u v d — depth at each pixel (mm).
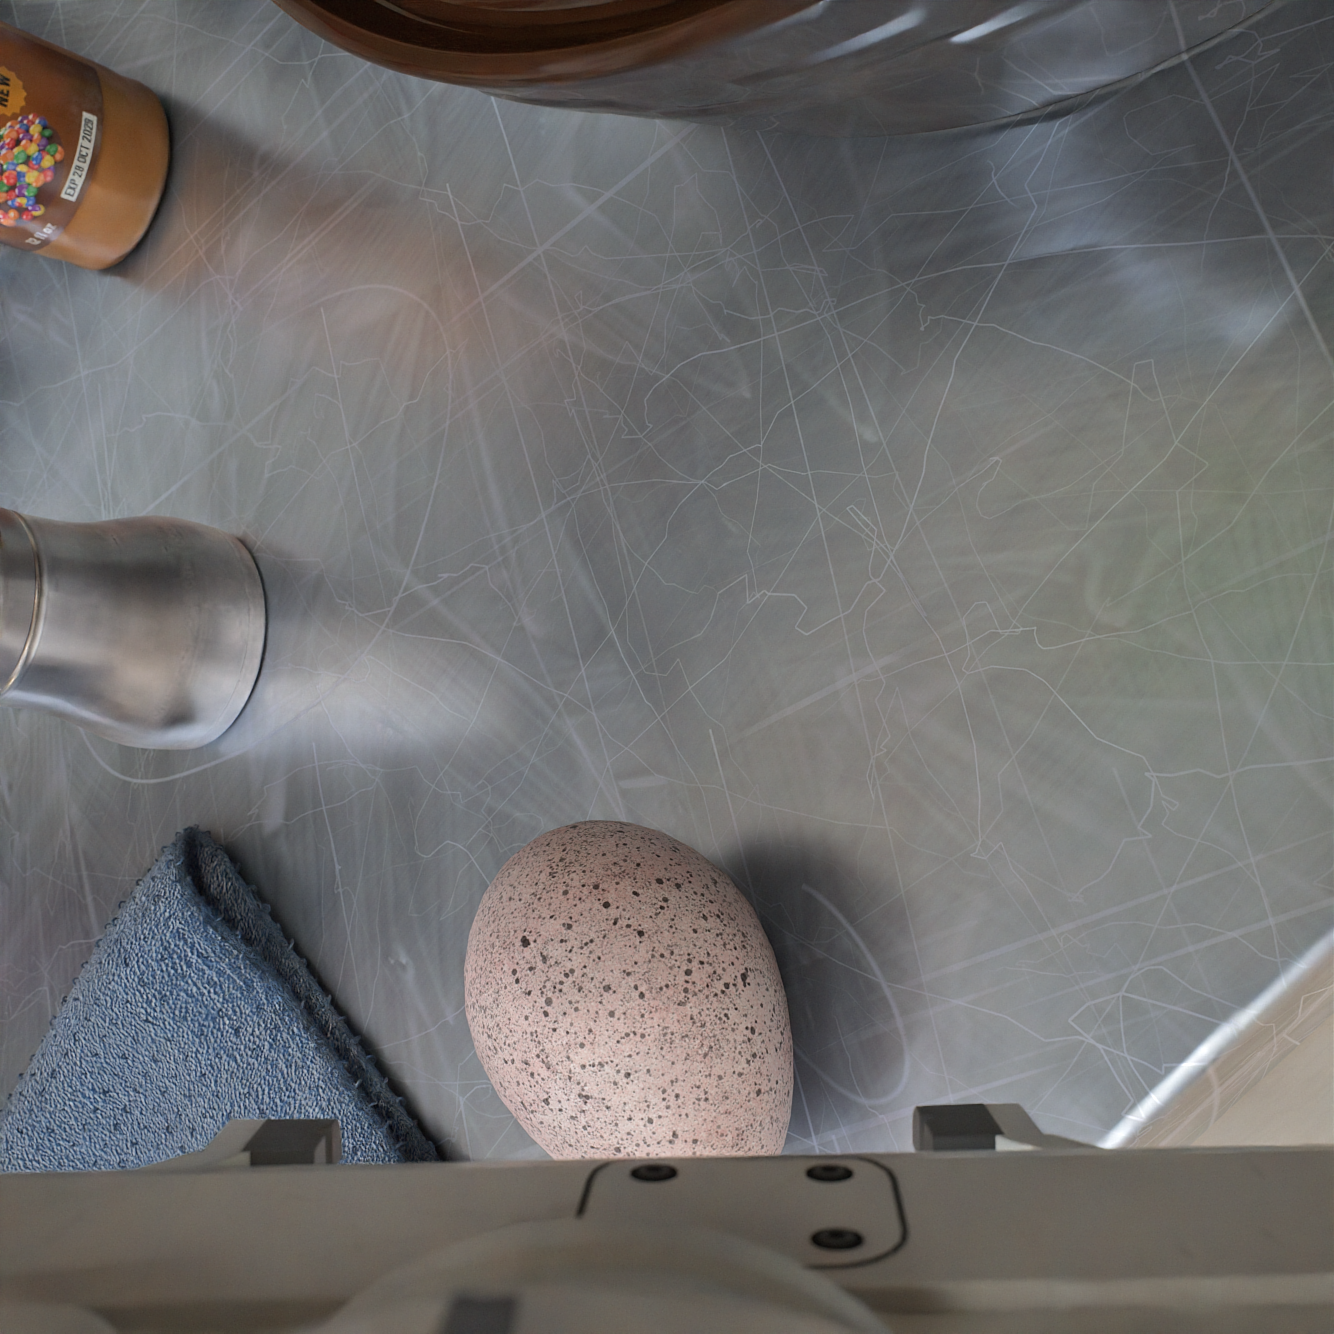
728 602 347
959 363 316
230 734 457
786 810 331
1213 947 271
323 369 448
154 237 513
